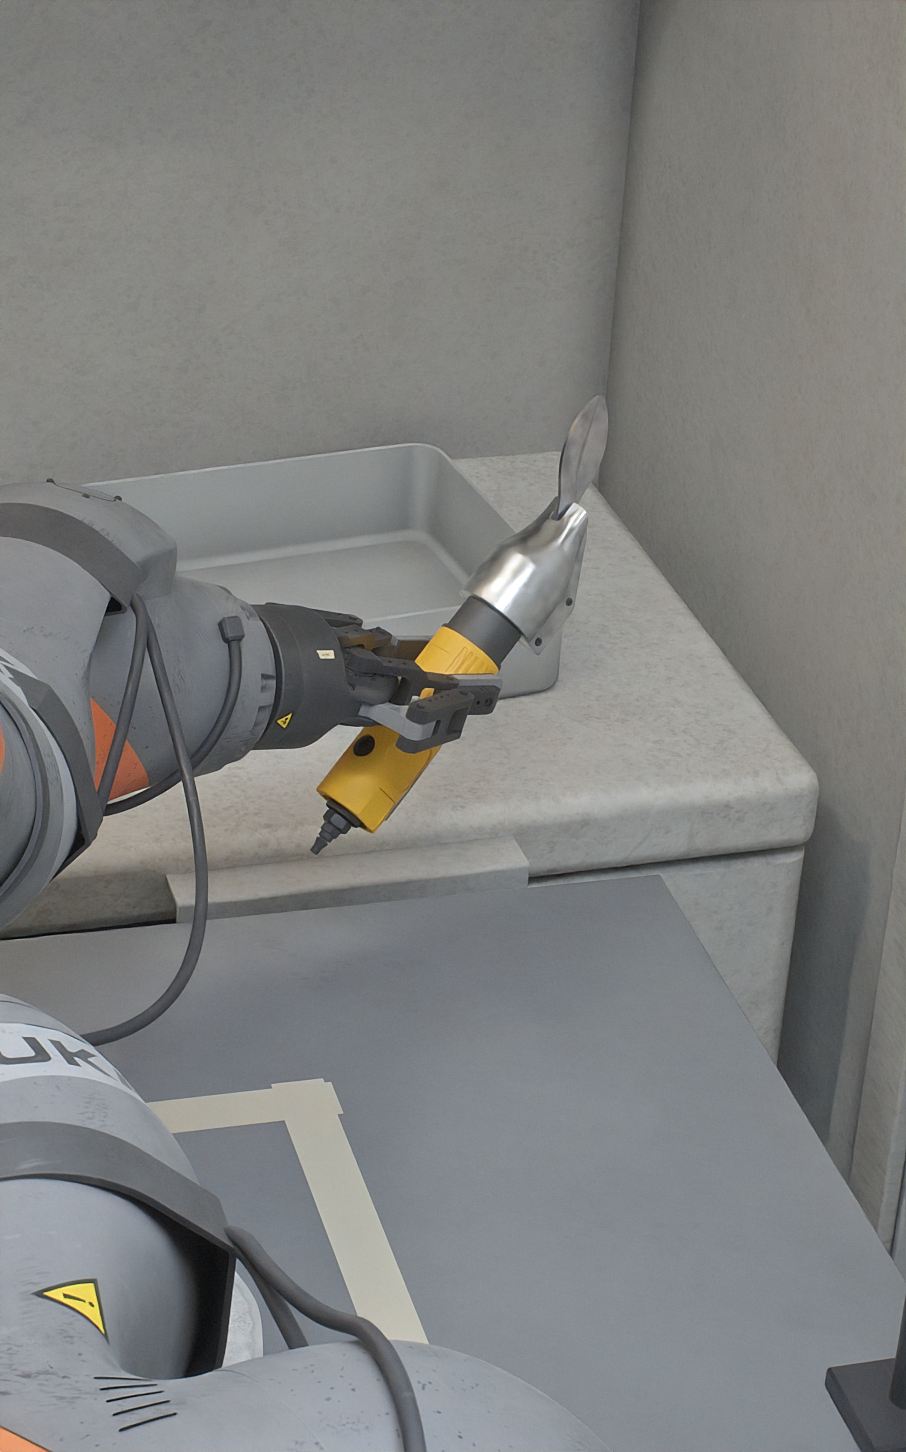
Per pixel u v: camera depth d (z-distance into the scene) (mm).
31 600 1445
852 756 2173
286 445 2505
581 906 1929
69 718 1389
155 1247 993
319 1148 1711
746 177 2251
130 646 1541
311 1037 1798
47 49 2297
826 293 2140
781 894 2129
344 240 2436
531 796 2043
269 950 1870
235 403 2475
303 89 2368
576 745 2101
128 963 1851
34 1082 1018
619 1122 1746
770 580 2280
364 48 2366
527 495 2419
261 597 2248
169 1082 1755
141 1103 1047
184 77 2337
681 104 2353
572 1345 1587
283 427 2497
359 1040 1798
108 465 2469
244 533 2288
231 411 2477
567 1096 1764
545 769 2072
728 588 2357
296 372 2477
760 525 2287
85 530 1499
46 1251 950
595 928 1910
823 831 2232
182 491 2252
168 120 2349
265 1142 1714
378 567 2297
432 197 2440
